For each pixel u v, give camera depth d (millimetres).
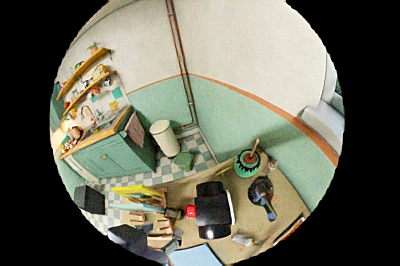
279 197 146
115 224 370
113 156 798
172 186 265
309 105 106
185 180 281
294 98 145
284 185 168
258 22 125
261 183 209
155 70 1014
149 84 1080
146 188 165
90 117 834
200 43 505
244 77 304
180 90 1266
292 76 130
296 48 82
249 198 185
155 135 1095
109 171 894
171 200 223
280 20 67
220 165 307
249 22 149
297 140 156
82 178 755
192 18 412
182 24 619
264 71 209
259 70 225
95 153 672
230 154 676
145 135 1356
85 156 615
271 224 87
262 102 265
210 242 97
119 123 747
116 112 1003
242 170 221
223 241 93
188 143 1578
